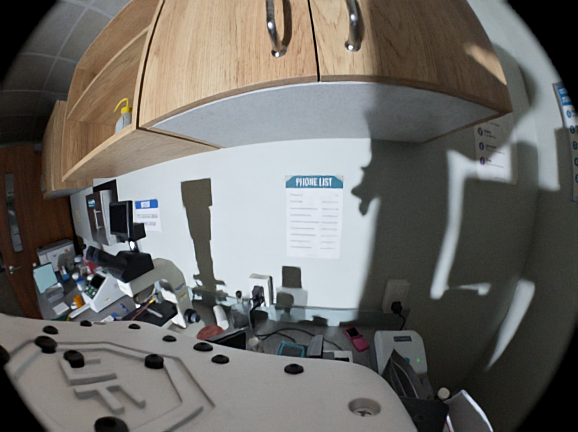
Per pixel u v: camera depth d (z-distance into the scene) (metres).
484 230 0.379
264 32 0.160
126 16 0.222
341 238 0.516
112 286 0.604
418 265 0.471
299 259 0.561
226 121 0.301
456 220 0.409
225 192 0.573
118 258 0.292
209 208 0.601
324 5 0.131
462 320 0.452
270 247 0.576
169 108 0.214
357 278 0.529
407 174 0.429
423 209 0.436
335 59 0.153
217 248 0.628
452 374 0.501
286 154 0.502
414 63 0.128
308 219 0.527
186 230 0.649
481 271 0.403
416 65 0.128
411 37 0.117
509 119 0.251
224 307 0.665
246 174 0.543
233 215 0.584
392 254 0.487
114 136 0.259
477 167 0.351
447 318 0.470
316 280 0.563
